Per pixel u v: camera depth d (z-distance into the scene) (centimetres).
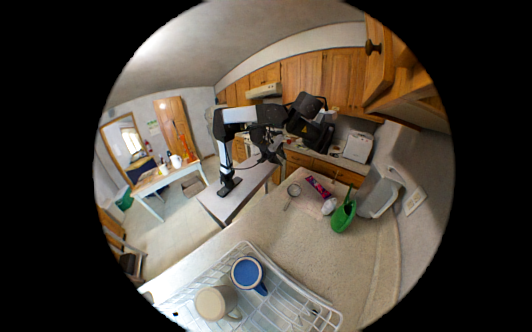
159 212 114.3
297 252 28.0
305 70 83.5
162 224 97.8
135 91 62.7
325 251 27.0
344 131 114.1
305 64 79.1
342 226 29.4
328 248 27.8
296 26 47.1
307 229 35.4
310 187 56.8
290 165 133.8
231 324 8.0
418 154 18.0
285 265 24.5
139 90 69.2
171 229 96.0
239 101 184.8
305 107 20.7
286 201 48.7
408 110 10.3
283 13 31.1
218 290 11.4
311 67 77.3
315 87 88.4
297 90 102.9
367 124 89.2
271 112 23.4
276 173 163.0
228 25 39.4
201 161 290.3
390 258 14.0
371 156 82.0
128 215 82.5
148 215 101.9
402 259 10.3
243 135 181.5
